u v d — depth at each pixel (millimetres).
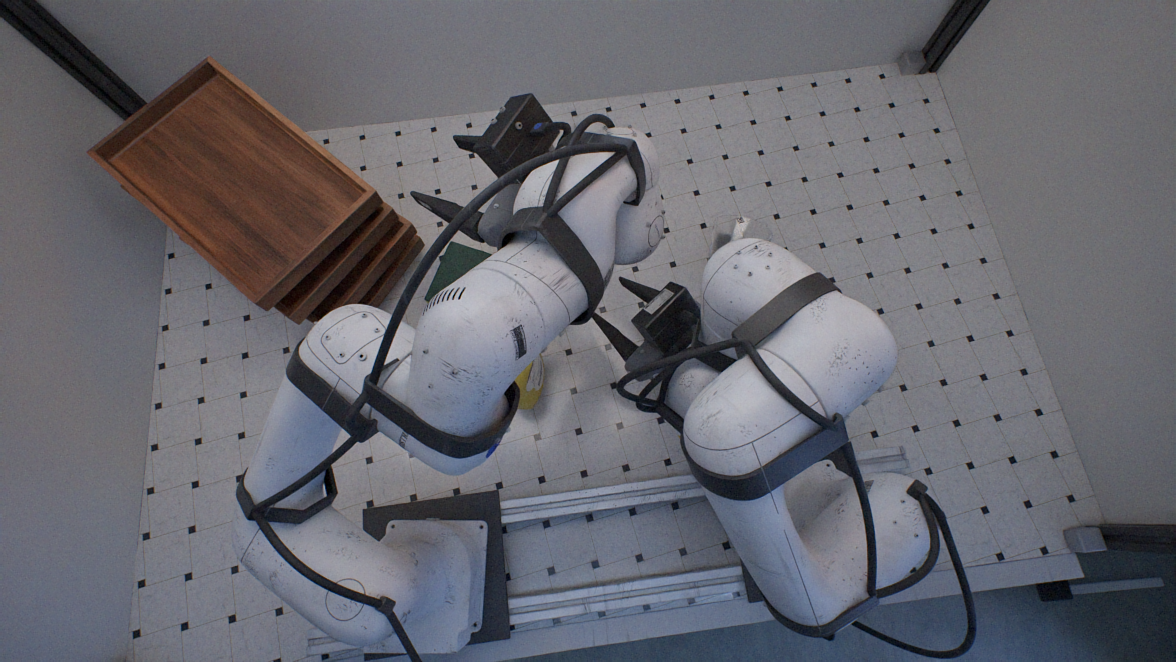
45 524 686
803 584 464
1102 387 794
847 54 1010
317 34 829
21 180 713
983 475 838
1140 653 1438
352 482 838
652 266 935
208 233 717
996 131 920
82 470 743
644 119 1016
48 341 719
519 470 842
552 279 434
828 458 809
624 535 815
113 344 817
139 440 841
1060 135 808
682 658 1436
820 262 936
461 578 696
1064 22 782
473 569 713
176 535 818
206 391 878
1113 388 778
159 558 810
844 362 418
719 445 410
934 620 1459
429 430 421
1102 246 767
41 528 681
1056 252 838
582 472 840
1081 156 781
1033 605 1469
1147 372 730
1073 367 835
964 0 917
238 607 791
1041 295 873
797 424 410
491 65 924
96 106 846
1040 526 817
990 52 913
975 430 856
